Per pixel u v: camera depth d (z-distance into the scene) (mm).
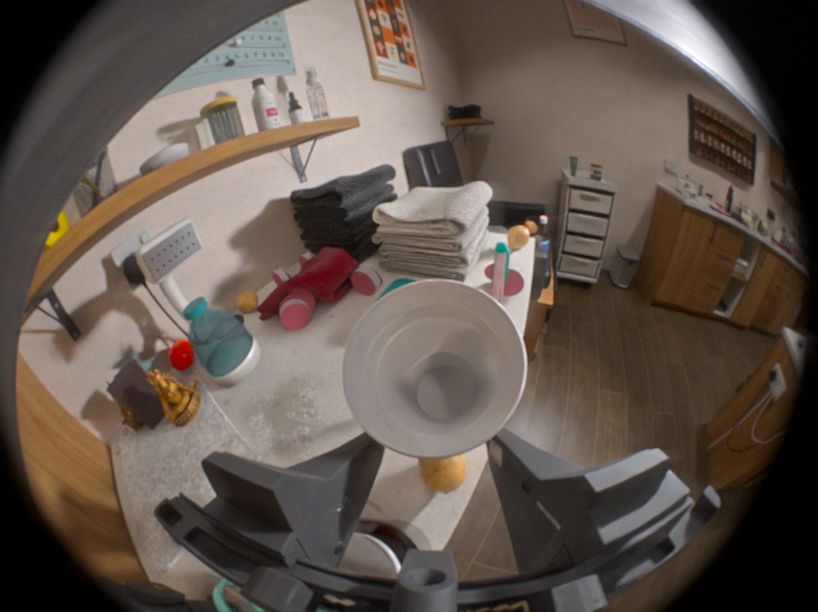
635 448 577
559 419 872
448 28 1068
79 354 156
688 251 767
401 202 446
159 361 318
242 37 254
